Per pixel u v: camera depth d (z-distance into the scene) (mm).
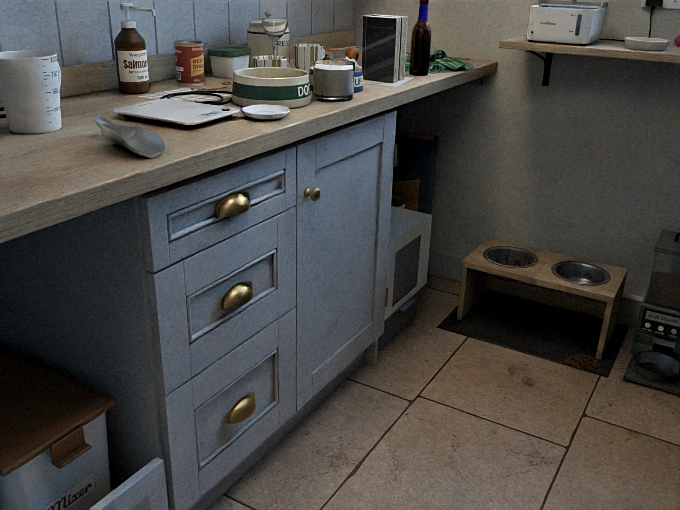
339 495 1685
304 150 1535
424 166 2611
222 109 1441
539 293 2573
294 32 2384
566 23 2052
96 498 1343
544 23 2084
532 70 2419
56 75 1284
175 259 1242
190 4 1926
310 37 2451
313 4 2446
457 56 2542
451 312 2585
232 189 1347
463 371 2216
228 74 1936
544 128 2464
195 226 1272
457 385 2141
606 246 2490
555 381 2175
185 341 1320
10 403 1286
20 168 1075
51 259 1331
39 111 1271
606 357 2307
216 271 1355
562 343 2388
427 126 2697
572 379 2189
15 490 1164
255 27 2024
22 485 1170
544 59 2316
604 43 2149
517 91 2470
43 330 1431
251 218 1418
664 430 1957
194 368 1364
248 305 1479
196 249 1287
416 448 1856
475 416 1997
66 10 1589
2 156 1136
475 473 1771
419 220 2354
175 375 1317
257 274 1498
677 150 2264
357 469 1775
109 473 1371
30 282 1396
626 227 2431
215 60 1935
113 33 1719
